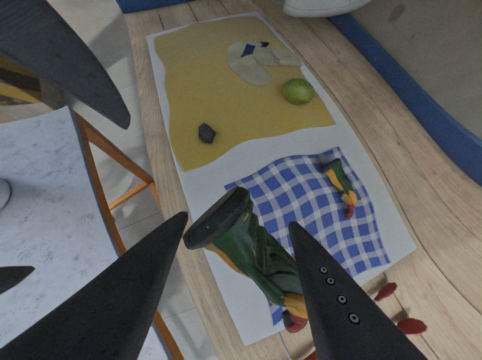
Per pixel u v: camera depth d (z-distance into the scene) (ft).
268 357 0.890
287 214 1.121
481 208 1.219
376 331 0.179
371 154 1.326
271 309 0.943
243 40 1.630
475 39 1.192
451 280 1.051
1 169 1.255
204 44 1.593
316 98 1.414
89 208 1.185
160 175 1.213
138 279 0.213
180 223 0.340
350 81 1.568
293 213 1.124
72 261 1.065
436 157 1.352
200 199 1.134
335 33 1.830
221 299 0.992
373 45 1.573
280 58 1.461
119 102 0.180
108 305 0.175
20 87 3.869
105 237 1.129
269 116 1.336
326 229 1.093
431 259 1.096
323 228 1.092
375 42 1.560
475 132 1.282
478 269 1.082
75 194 1.212
